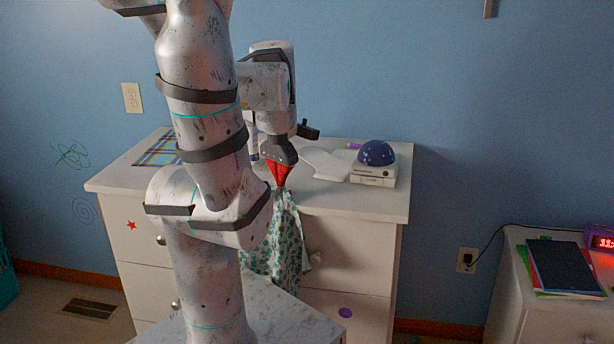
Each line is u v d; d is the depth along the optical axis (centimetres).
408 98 145.4
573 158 142.5
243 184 72.8
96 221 198.2
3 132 187.1
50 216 203.4
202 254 82.3
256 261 128.3
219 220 73.9
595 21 123.4
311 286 130.1
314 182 127.8
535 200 151.7
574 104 135.0
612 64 127.4
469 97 141.1
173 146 150.4
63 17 157.1
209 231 75.5
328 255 123.9
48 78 170.0
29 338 186.6
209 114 64.5
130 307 151.3
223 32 61.5
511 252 141.9
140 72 160.8
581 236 148.0
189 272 82.2
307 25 141.6
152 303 147.9
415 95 144.5
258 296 113.8
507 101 139.1
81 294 211.9
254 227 76.7
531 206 153.0
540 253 135.7
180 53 59.4
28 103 177.4
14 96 177.3
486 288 171.7
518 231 151.8
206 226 74.9
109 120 172.8
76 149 182.5
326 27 140.6
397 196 120.3
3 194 204.0
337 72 146.4
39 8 157.4
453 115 144.8
